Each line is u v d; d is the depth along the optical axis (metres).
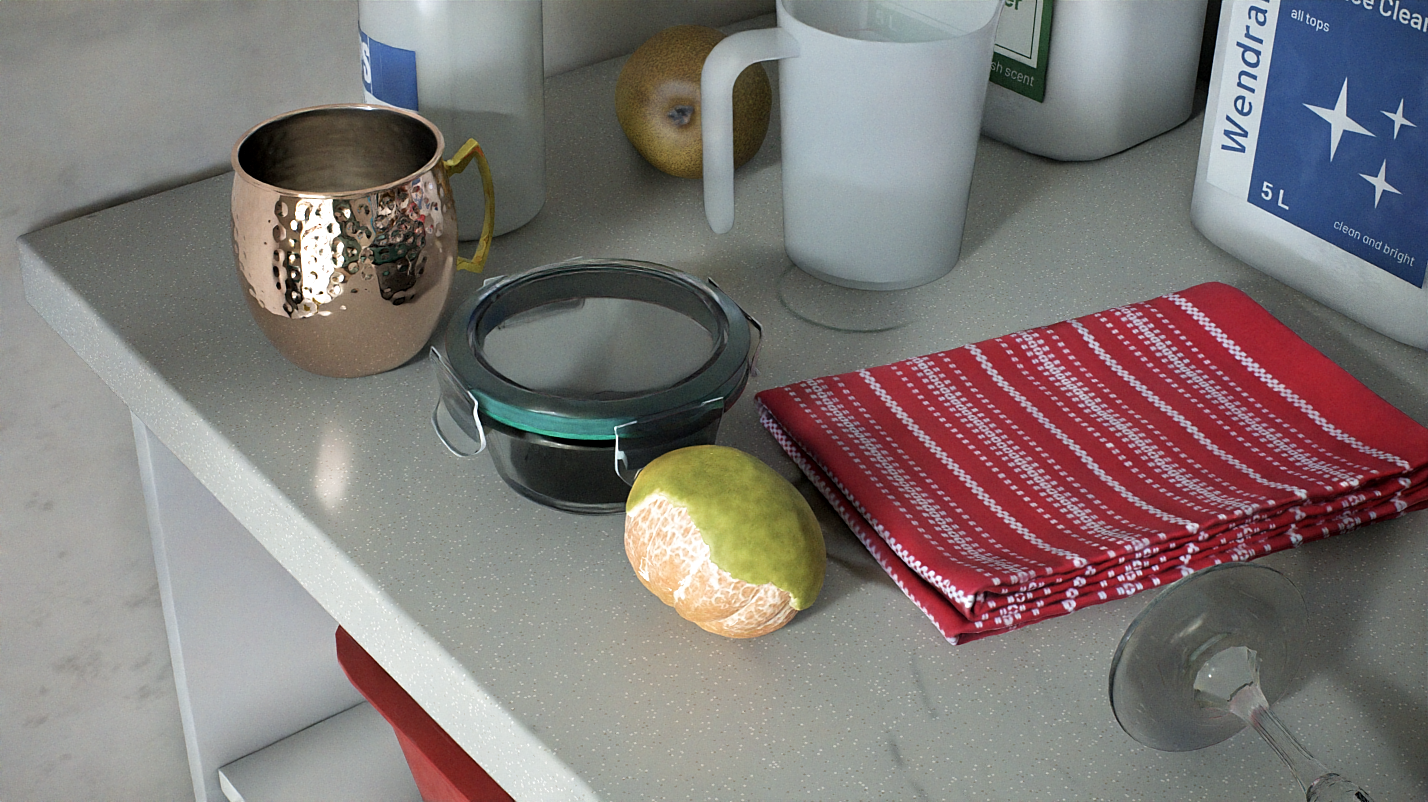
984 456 0.791
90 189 0.989
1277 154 0.909
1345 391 0.819
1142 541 0.729
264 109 1.034
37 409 1.023
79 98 0.963
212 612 1.114
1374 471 0.767
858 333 0.892
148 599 1.122
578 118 1.078
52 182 0.973
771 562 0.670
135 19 0.964
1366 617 0.725
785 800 0.642
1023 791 0.647
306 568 0.778
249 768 1.166
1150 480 0.780
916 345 0.884
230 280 0.923
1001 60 1.034
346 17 1.041
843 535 0.764
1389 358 0.882
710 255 0.951
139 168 1.001
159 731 1.168
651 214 0.985
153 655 1.141
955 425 0.810
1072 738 0.669
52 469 1.044
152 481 1.051
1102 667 0.700
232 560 1.107
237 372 0.856
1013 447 0.796
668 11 1.180
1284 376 0.836
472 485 0.788
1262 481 0.773
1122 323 0.870
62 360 1.020
